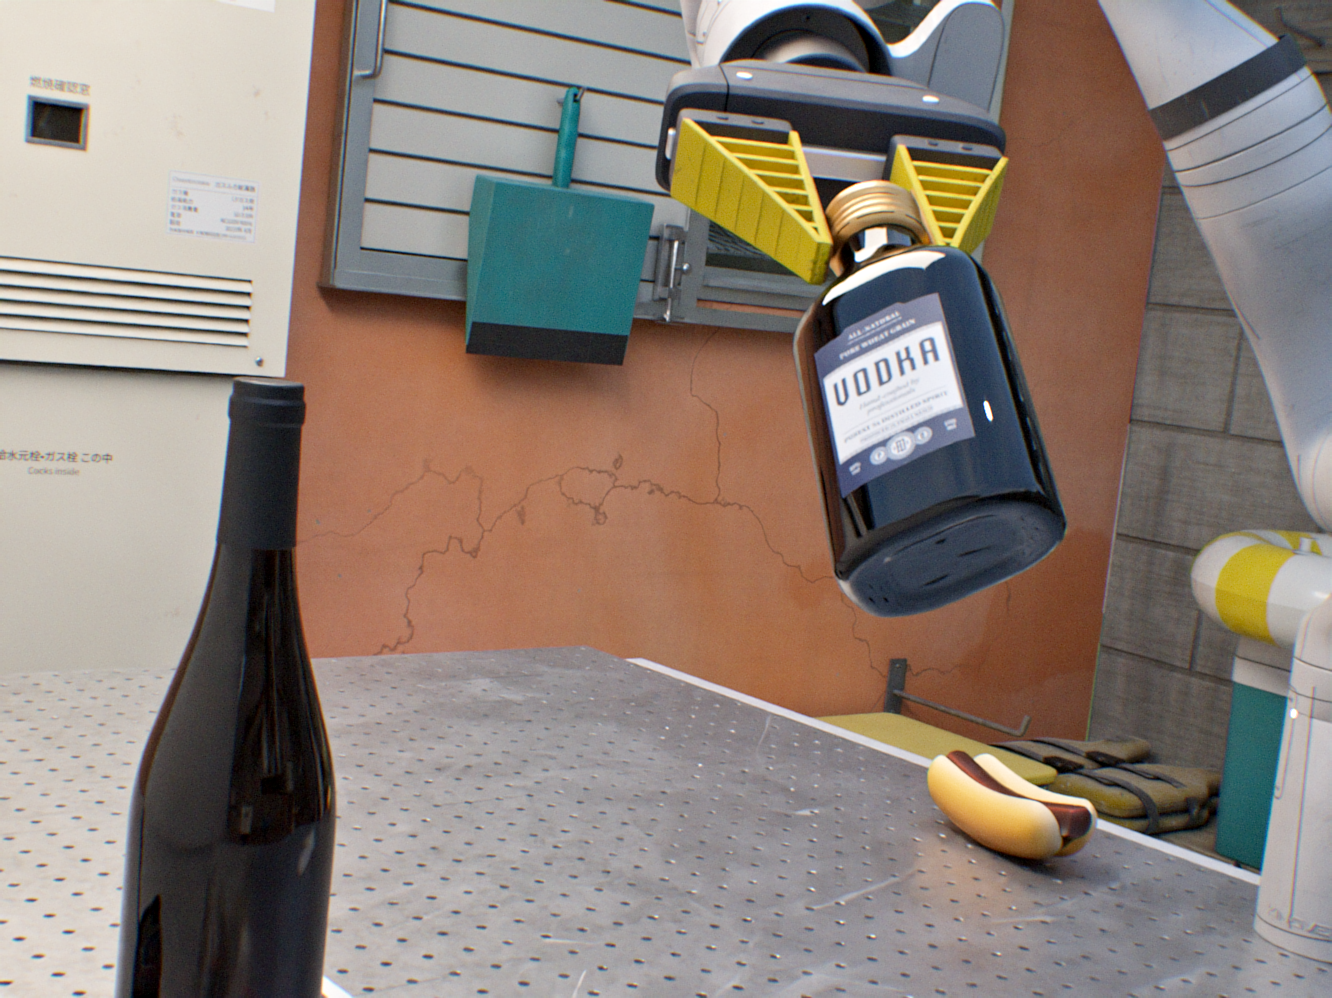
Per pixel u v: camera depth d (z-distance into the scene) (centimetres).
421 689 154.9
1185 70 104.3
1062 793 275.9
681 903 107.5
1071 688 321.8
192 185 188.2
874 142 65.6
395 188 224.5
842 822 128.4
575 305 237.6
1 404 181.6
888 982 98.4
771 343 268.8
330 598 232.1
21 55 176.2
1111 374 315.2
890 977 99.1
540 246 231.7
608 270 238.9
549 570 251.5
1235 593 242.7
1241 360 301.8
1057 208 300.7
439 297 228.6
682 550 264.9
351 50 217.5
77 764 122.2
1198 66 104.0
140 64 183.1
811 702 284.9
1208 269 307.2
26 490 184.4
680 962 98.0
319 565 230.4
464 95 228.1
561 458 249.8
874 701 293.1
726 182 60.9
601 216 235.6
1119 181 308.7
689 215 251.1
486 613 246.5
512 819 120.5
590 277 237.6
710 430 264.5
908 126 65.4
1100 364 313.1
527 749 138.9
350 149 219.6
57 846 105.6
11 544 184.4
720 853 118.1
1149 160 312.4
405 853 111.2
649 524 260.6
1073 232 303.9
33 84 177.2
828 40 70.1
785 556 277.0
